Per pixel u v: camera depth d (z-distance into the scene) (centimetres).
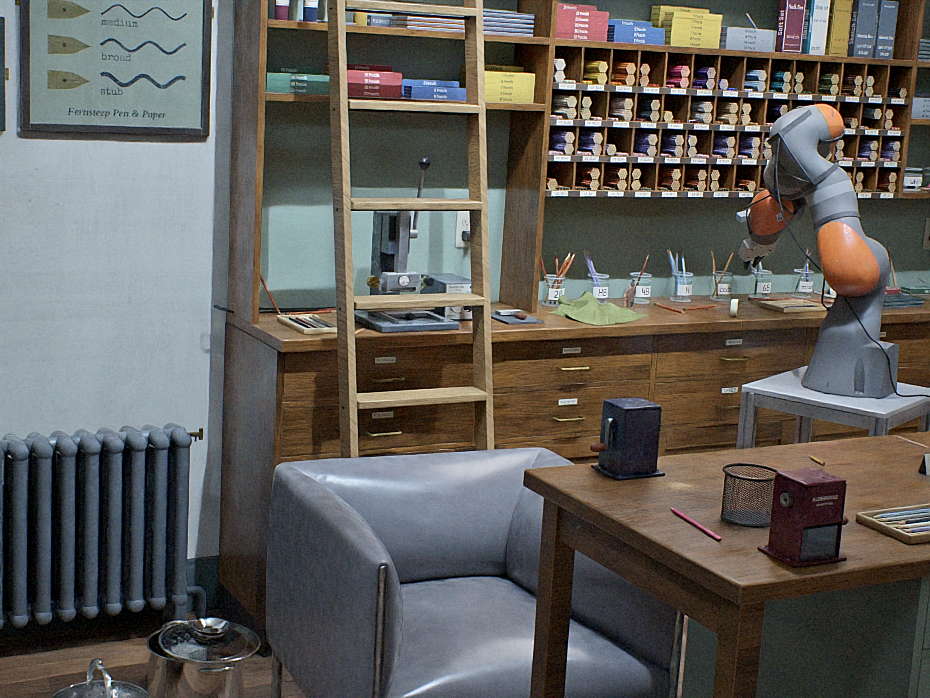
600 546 265.2
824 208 426.2
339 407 385.8
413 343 405.0
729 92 466.6
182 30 403.9
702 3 479.6
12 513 389.4
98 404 414.3
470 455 354.1
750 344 465.6
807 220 518.4
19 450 385.1
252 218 401.9
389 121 435.6
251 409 408.9
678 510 259.9
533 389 430.4
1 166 389.3
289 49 416.8
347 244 378.8
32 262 398.0
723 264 504.8
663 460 291.8
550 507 277.8
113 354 413.5
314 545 308.7
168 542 417.6
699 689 301.4
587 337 432.0
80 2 389.8
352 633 288.5
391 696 288.0
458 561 341.0
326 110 425.6
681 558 237.3
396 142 438.0
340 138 377.9
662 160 459.6
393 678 287.8
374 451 409.6
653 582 251.4
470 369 419.0
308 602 312.7
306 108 422.6
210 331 425.6
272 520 337.0
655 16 463.9
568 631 283.0
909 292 531.3
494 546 345.1
